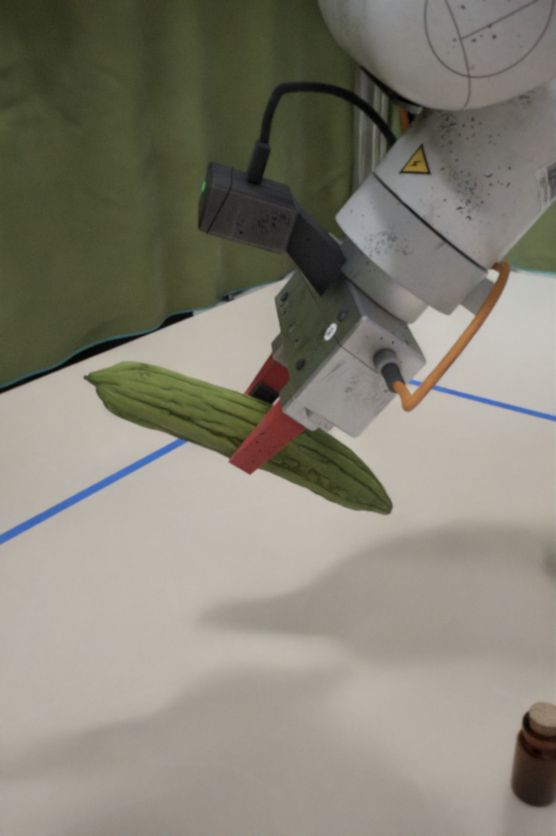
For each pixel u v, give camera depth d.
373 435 0.779
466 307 0.411
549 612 0.542
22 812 0.414
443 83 0.279
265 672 0.499
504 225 0.359
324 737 0.453
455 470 0.715
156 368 0.418
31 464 0.744
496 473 0.708
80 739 0.456
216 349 0.994
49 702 0.481
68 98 0.893
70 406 0.856
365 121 1.287
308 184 1.288
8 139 0.834
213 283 1.130
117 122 0.937
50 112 0.875
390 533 0.630
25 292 0.899
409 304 0.385
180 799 0.419
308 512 0.660
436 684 0.486
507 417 0.806
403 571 0.586
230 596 0.566
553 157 0.343
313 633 0.530
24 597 0.571
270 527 0.642
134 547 0.622
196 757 0.443
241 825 0.404
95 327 1.012
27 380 1.017
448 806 0.411
